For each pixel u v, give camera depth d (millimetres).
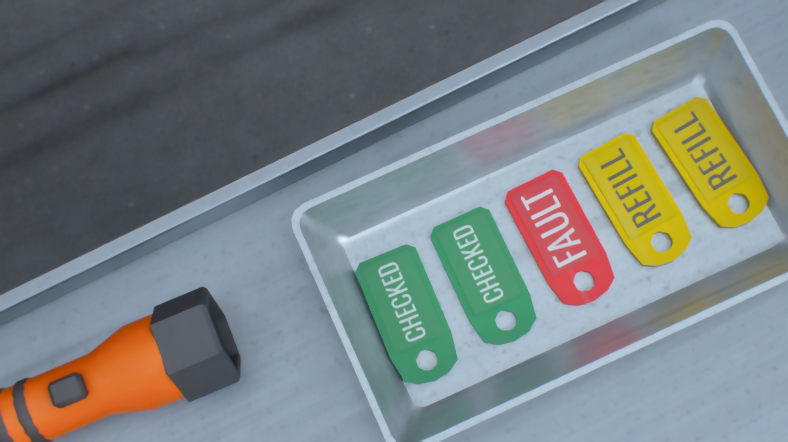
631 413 625
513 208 644
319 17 1588
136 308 649
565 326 632
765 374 626
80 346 645
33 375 643
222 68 1578
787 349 629
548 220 641
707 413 623
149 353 595
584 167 647
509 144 643
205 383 605
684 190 646
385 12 1586
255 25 1590
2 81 1588
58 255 1532
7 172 1560
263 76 1573
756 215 637
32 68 1590
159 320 599
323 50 1578
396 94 1560
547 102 628
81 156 1560
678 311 612
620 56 668
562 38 647
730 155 644
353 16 1587
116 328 647
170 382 598
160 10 1600
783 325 632
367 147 663
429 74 1564
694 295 623
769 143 630
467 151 634
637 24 672
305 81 1569
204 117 1564
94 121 1570
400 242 646
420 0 1588
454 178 647
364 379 600
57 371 609
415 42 1575
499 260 637
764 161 637
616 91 643
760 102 627
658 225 638
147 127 1565
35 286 628
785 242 635
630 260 639
